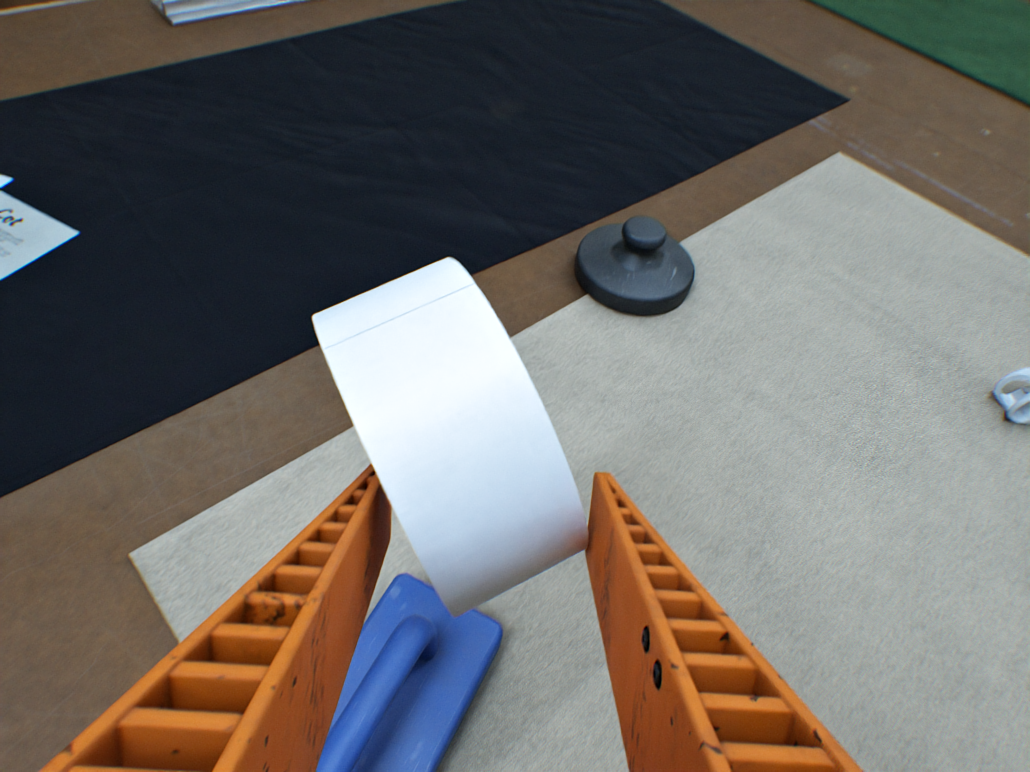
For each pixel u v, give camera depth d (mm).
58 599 330
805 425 449
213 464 386
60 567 340
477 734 311
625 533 128
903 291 551
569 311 495
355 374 136
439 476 133
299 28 734
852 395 471
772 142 685
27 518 354
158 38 688
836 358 493
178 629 326
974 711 341
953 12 967
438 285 149
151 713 73
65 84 617
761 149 674
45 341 428
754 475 419
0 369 411
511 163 610
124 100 609
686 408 448
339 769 243
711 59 790
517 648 337
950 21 943
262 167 567
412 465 132
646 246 485
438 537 135
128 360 425
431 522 134
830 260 567
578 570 367
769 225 590
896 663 353
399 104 654
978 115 773
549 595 356
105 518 359
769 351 490
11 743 290
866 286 550
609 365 465
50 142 558
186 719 73
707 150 660
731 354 484
